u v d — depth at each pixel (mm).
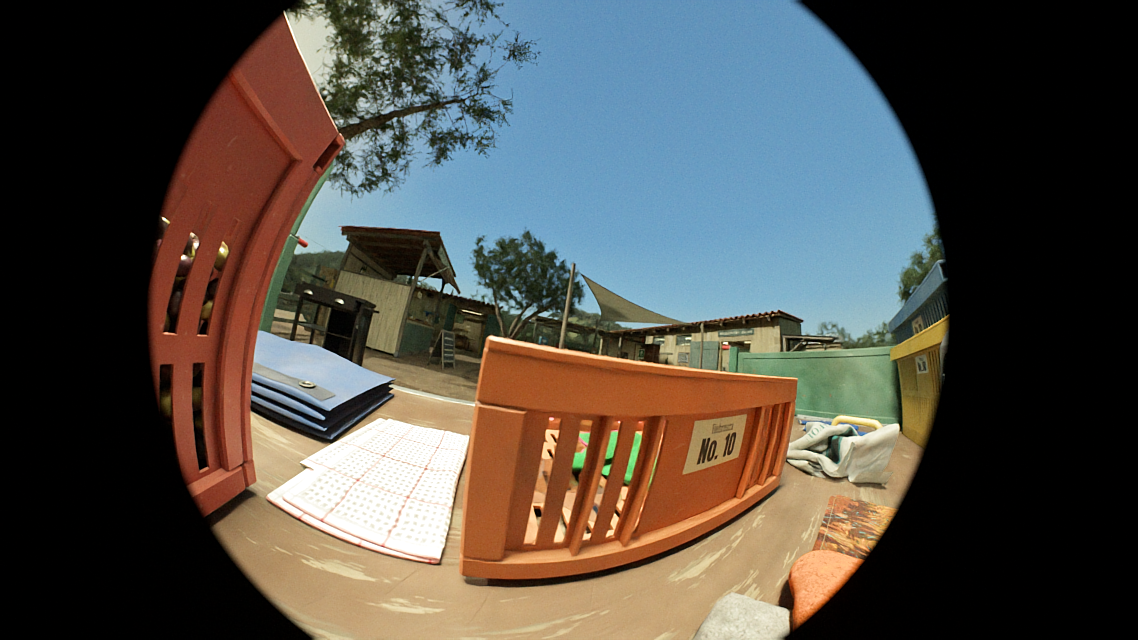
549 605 56
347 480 100
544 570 73
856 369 284
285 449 90
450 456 199
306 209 353
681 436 116
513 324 8415
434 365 4101
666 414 106
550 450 276
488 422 86
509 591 63
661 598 53
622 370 105
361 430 186
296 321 1079
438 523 101
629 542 91
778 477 131
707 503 113
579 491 96
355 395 205
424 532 89
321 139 71
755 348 4953
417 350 5032
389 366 2789
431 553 73
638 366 106
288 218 73
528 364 95
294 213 76
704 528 99
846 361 330
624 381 103
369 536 66
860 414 227
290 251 335
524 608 52
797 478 137
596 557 81
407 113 1653
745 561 59
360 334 1597
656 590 60
